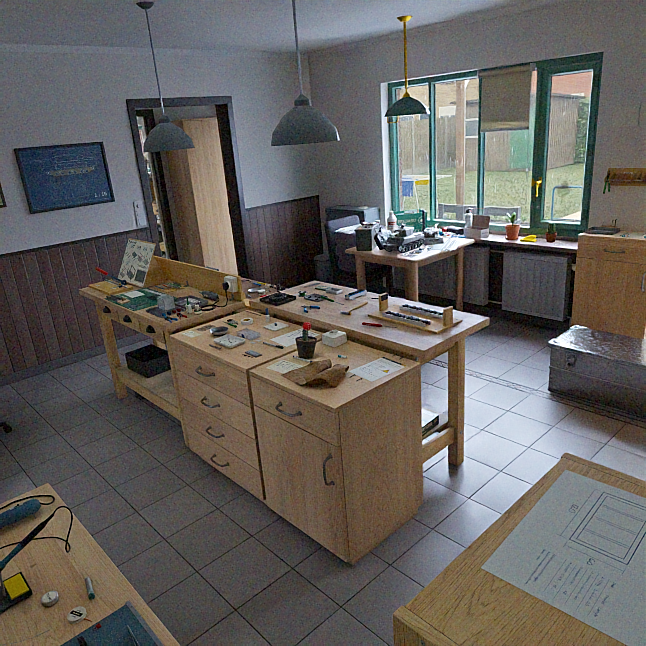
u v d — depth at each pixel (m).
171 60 4.962
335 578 2.336
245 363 2.550
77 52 4.423
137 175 4.964
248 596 2.282
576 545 0.804
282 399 2.332
